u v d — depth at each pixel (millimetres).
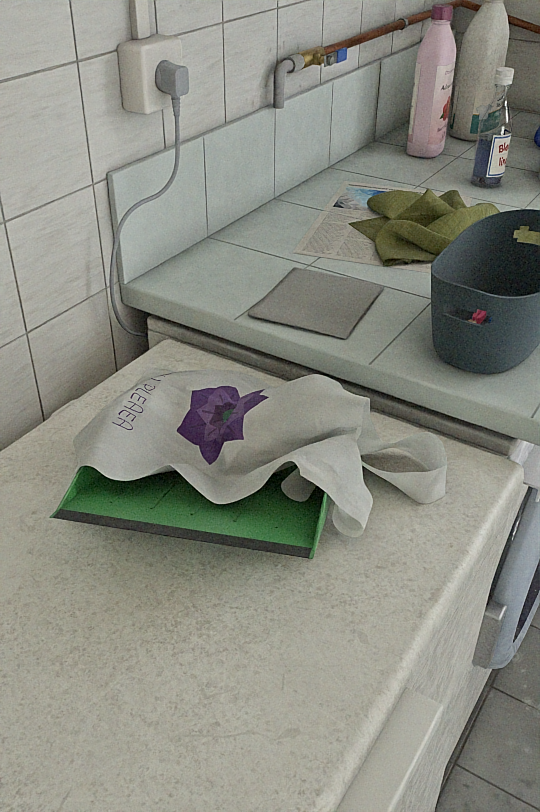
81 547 776
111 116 1014
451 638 834
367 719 627
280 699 640
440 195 1385
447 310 1031
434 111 1530
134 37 997
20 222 942
